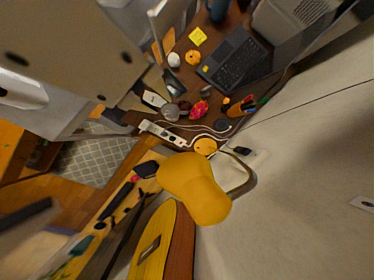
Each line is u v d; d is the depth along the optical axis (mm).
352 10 242
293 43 264
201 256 223
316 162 175
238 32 347
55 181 1213
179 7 322
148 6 327
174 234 243
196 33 347
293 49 239
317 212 138
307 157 191
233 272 164
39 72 51
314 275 111
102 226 841
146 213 795
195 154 159
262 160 260
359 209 116
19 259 1522
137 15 331
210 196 81
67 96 379
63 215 1363
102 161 1184
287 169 204
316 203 144
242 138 420
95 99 73
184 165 129
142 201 593
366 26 296
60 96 378
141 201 606
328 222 126
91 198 1323
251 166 262
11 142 666
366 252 98
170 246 220
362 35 285
